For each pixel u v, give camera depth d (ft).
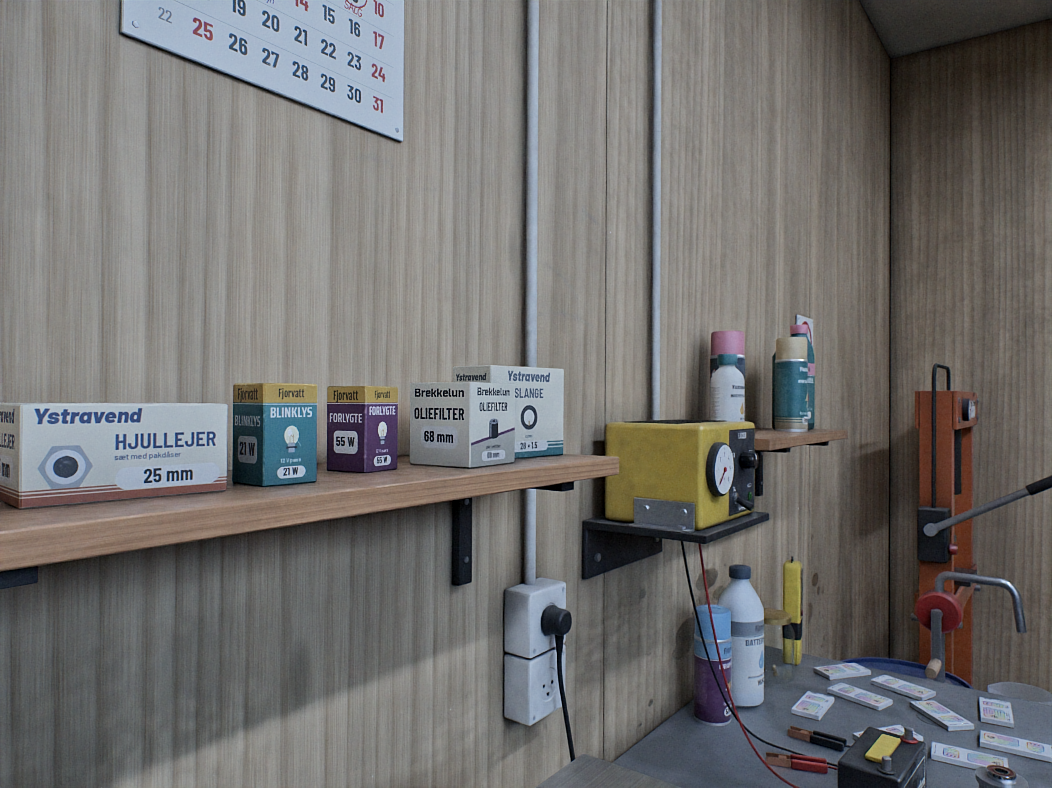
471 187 2.976
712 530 3.381
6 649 1.677
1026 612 8.871
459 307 2.918
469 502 2.904
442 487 1.935
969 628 8.747
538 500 3.350
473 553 2.986
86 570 1.813
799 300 6.568
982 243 9.182
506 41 3.159
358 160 2.504
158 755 1.956
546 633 3.111
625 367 4.008
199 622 2.048
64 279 1.773
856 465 8.306
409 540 2.698
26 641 1.709
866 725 4.298
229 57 2.103
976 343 9.211
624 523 3.559
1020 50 8.961
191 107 2.029
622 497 3.580
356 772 2.498
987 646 9.109
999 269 9.071
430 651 2.786
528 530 3.203
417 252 2.730
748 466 3.689
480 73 3.021
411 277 2.705
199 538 1.397
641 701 4.158
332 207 2.416
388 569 2.615
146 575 1.931
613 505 3.610
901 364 9.724
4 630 1.674
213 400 2.081
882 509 9.449
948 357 9.395
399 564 2.658
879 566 9.303
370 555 2.548
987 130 9.161
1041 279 8.812
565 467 2.405
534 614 3.072
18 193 1.696
